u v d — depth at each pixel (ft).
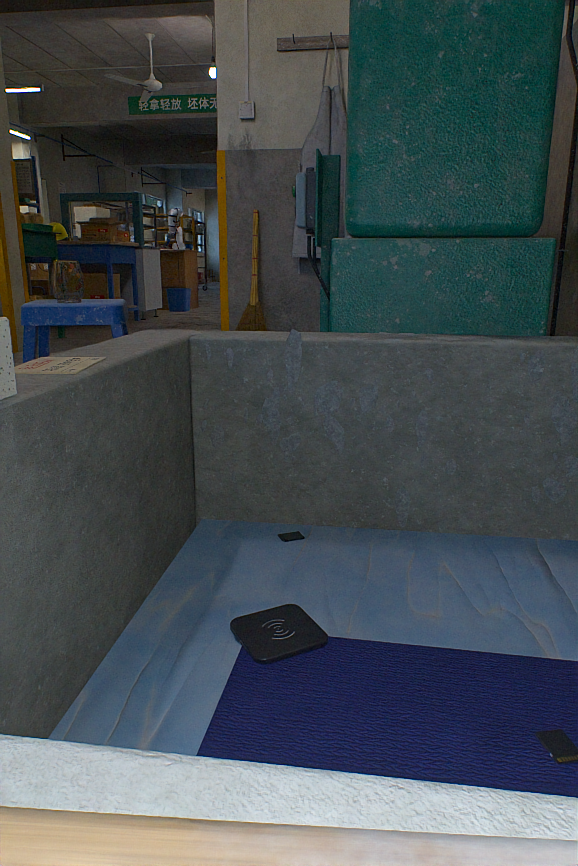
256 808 0.376
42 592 1.690
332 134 11.170
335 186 4.622
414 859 0.240
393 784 0.396
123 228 43.241
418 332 3.247
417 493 2.928
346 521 3.014
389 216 3.090
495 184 2.987
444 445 2.851
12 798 0.382
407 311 3.228
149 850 0.249
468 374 2.753
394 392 2.819
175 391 2.754
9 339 1.521
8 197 12.895
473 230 3.069
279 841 0.251
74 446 1.840
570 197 5.469
